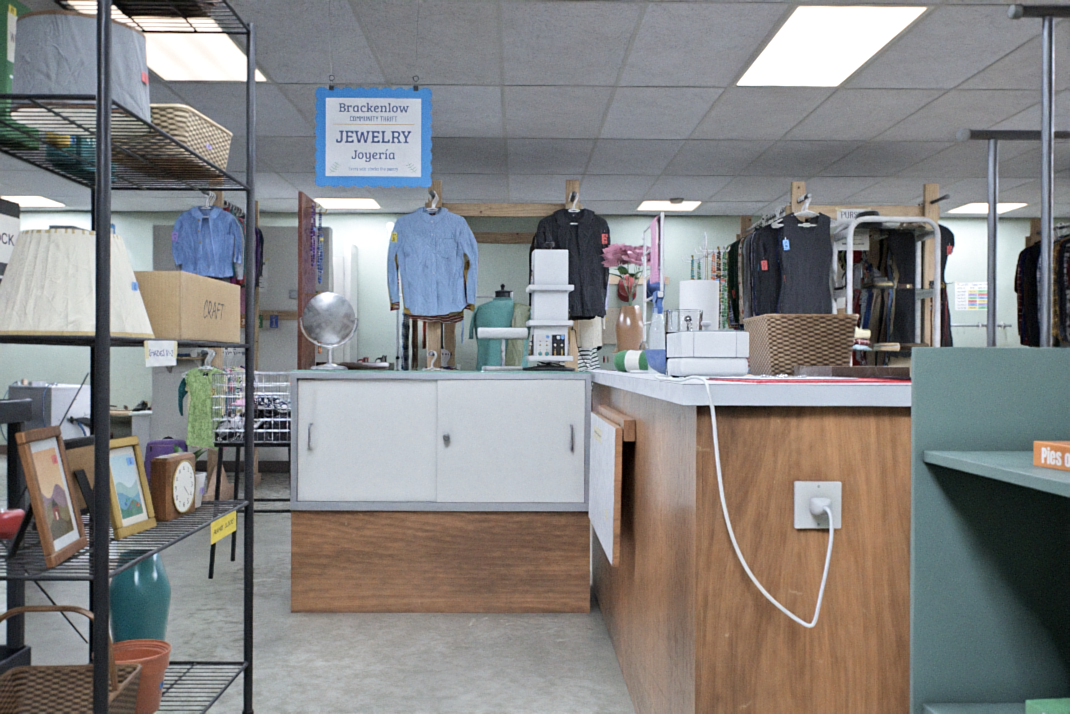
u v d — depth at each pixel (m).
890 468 1.749
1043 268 2.265
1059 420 1.298
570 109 5.654
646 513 2.405
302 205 3.820
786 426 1.747
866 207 6.488
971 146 6.568
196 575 4.261
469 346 9.653
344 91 3.942
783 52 4.613
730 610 1.746
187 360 8.173
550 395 3.646
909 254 6.614
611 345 9.672
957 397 1.296
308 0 3.965
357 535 3.645
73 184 8.166
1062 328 7.182
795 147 6.625
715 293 2.847
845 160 7.042
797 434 1.747
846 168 7.330
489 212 6.456
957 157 6.918
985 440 1.297
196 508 2.454
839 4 3.970
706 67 4.836
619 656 3.011
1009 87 5.159
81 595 3.890
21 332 1.734
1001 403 1.297
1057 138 2.524
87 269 1.797
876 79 5.029
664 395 1.927
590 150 6.751
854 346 6.206
